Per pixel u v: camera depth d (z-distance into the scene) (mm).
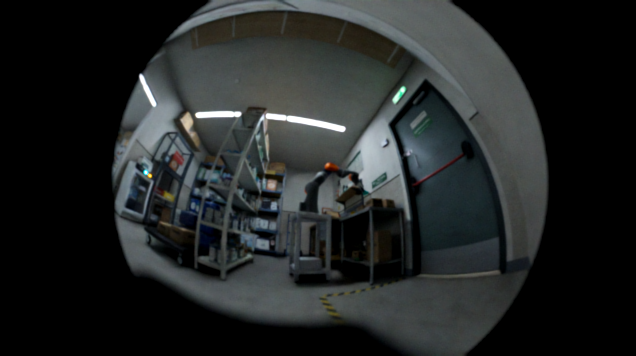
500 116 150
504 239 275
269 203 3124
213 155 3335
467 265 539
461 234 705
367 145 2519
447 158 965
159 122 848
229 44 795
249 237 2631
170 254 493
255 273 1118
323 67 1500
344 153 3521
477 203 611
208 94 1474
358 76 1620
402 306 486
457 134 826
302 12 511
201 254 831
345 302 677
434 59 396
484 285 241
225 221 851
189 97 1307
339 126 2646
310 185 1655
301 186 4040
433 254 934
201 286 393
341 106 2200
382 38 763
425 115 1222
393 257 1338
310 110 2287
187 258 668
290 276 1286
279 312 468
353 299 721
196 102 1503
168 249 547
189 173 2291
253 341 52
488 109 236
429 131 1187
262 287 786
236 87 1572
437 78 866
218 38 483
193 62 723
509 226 263
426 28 115
